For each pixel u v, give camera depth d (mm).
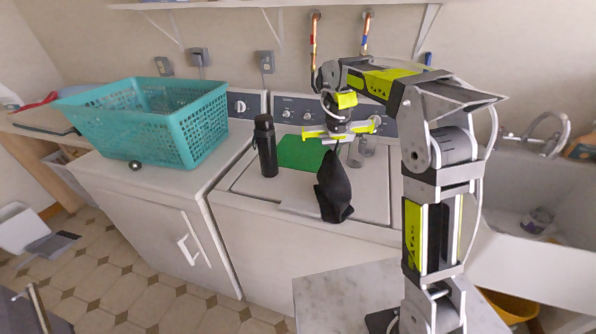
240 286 1271
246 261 980
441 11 886
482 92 234
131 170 902
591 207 939
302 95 1103
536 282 769
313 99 1090
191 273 1276
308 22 1049
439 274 308
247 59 1246
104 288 1406
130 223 1093
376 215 687
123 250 1622
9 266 1539
